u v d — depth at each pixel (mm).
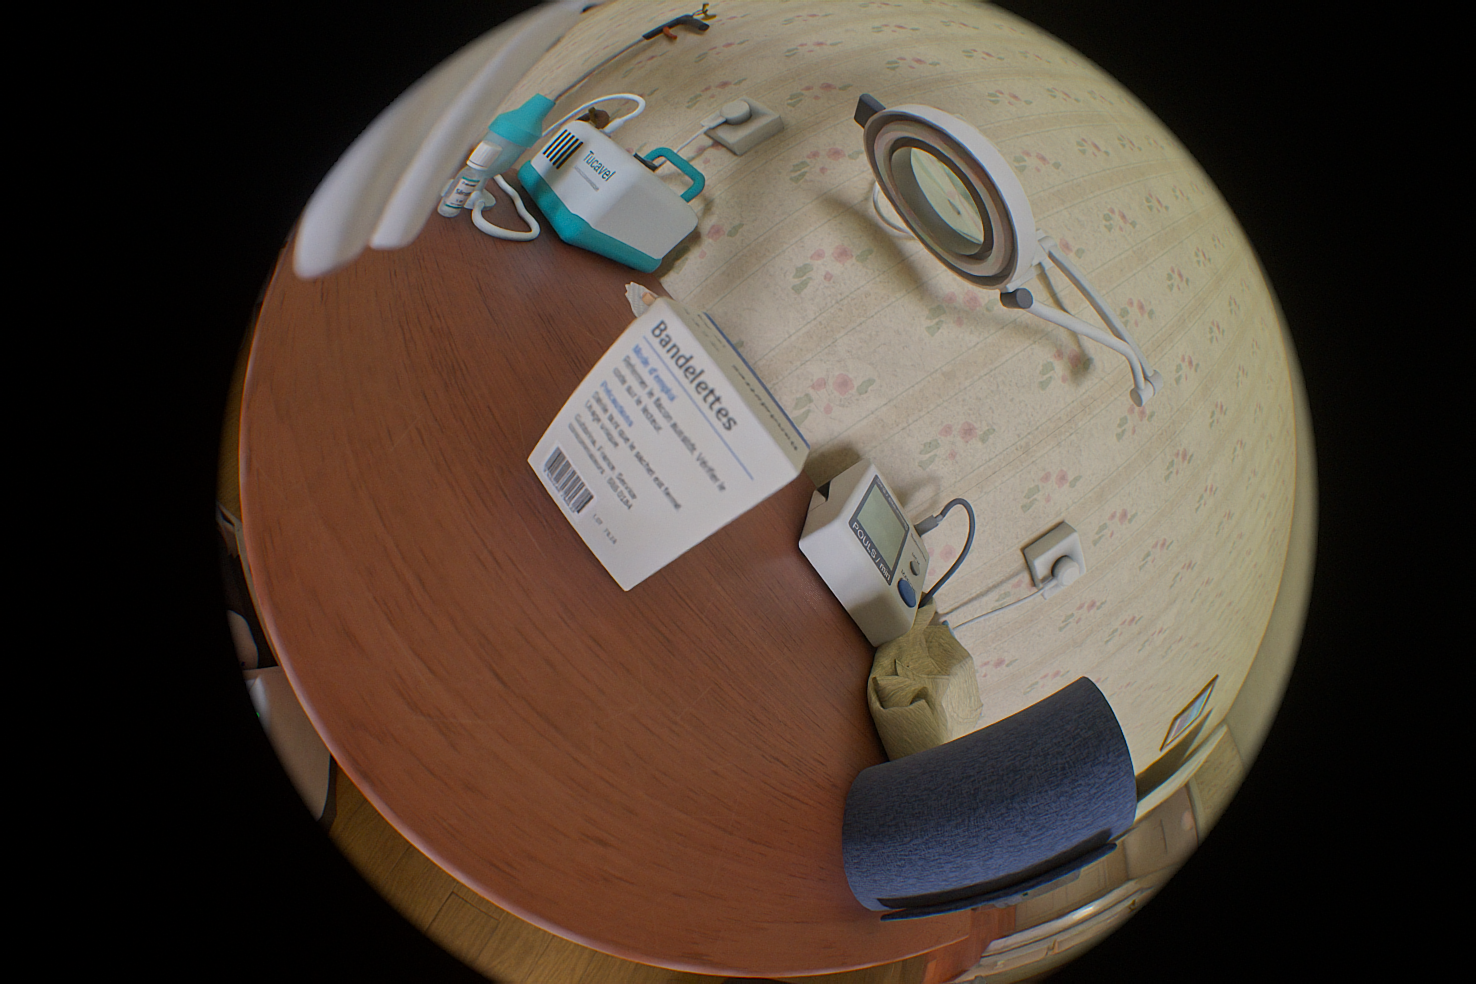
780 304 371
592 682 84
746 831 85
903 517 322
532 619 79
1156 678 388
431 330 79
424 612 52
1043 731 97
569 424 94
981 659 473
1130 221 164
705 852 69
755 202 326
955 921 98
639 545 104
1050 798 67
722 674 130
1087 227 212
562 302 169
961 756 120
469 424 87
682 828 71
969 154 99
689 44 179
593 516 105
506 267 132
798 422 417
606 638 97
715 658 132
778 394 411
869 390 385
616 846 53
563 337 155
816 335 376
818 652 203
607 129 169
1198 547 286
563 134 147
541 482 106
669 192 220
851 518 259
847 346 373
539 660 74
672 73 225
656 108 268
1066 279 262
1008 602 430
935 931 81
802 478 389
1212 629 292
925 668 309
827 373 389
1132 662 399
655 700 98
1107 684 430
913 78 176
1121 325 194
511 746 53
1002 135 190
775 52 188
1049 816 62
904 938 69
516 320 127
